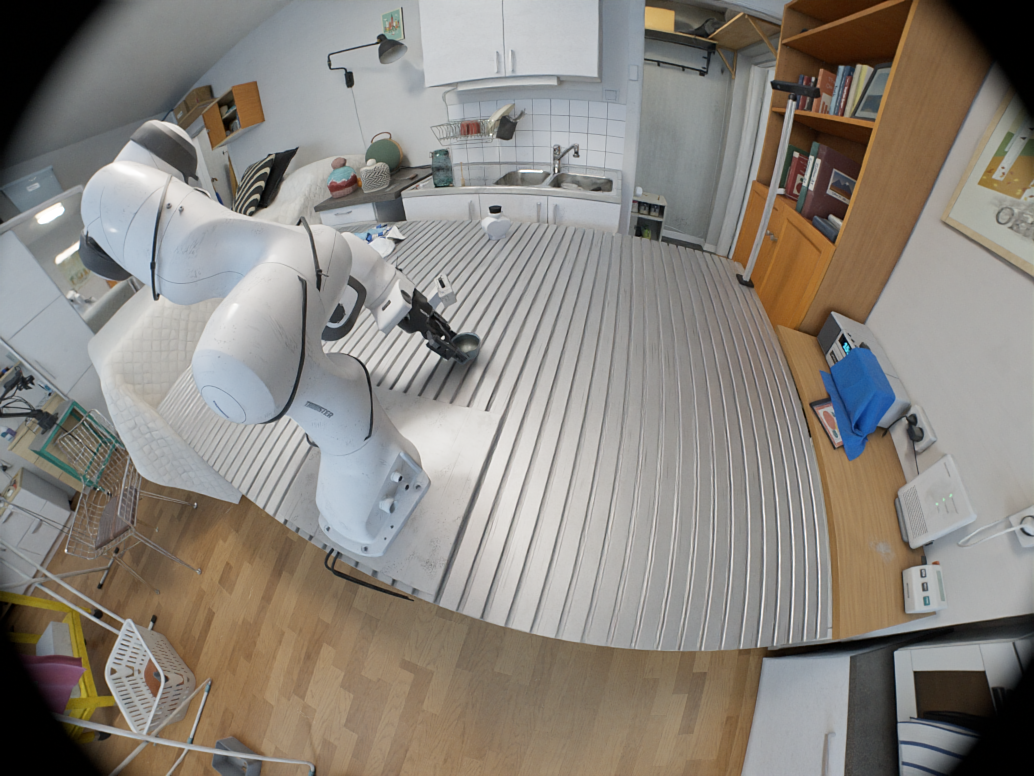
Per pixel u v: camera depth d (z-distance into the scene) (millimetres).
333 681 732
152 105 793
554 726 683
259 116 1315
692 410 608
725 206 2405
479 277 914
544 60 884
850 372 579
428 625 949
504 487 510
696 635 330
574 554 434
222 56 840
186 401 636
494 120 1219
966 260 234
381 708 692
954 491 229
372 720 649
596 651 878
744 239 1274
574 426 580
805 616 301
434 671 826
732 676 710
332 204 1343
